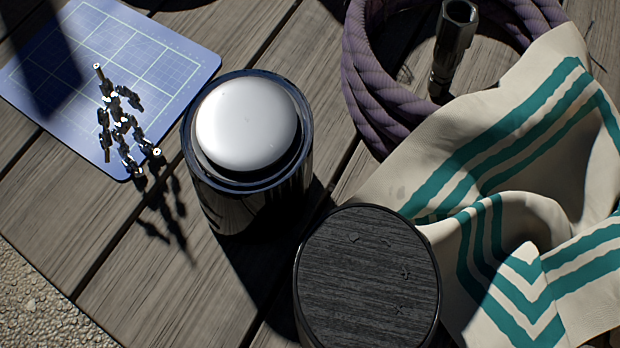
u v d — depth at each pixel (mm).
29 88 519
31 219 439
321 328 334
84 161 472
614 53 558
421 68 540
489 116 413
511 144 413
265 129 374
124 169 465
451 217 392
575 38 488
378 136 464
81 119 496
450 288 402
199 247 426
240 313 396
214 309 397
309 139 388
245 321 392
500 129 411
